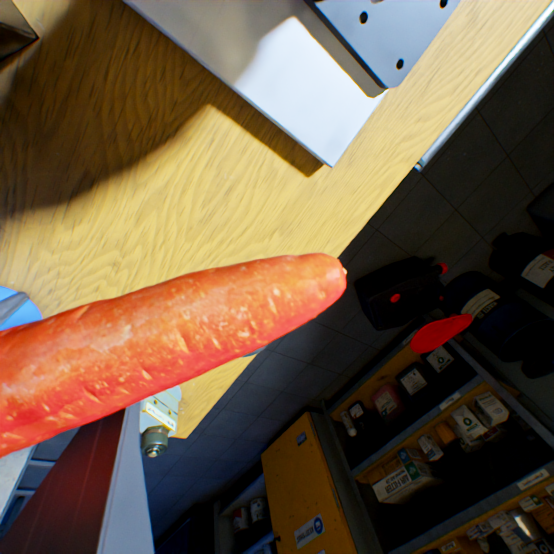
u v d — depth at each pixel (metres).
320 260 0.069
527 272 1.439
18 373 0.068
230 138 0.226
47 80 0.185
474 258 1.613
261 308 0.066
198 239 0.268
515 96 1.146
